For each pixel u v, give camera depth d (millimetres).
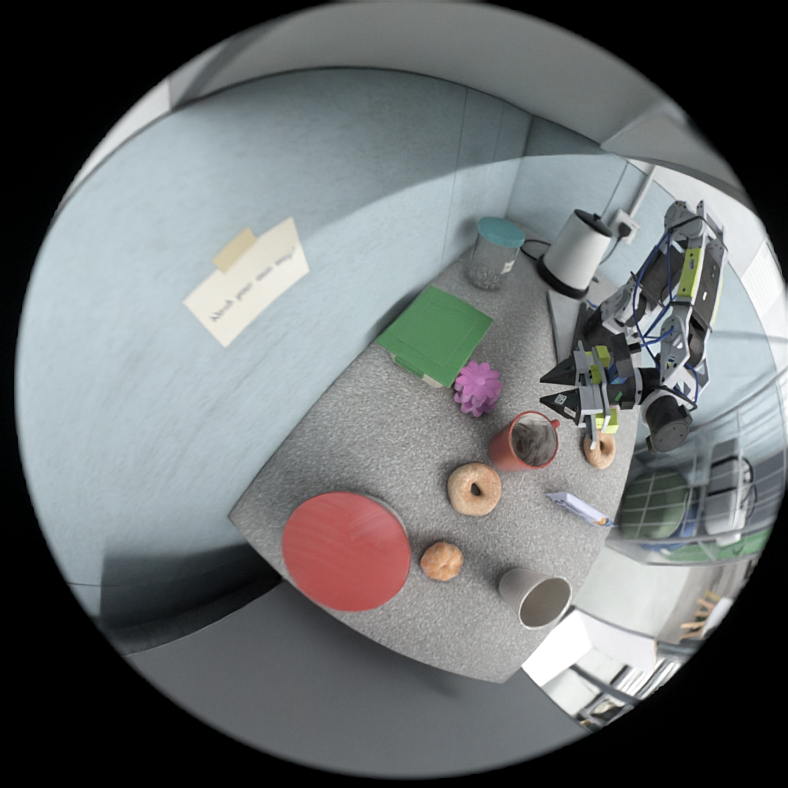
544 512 336
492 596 278
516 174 549
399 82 108
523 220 692
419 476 363
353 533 248
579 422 280
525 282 558
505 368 446
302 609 292
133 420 116
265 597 257
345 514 257
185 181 68
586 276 483
